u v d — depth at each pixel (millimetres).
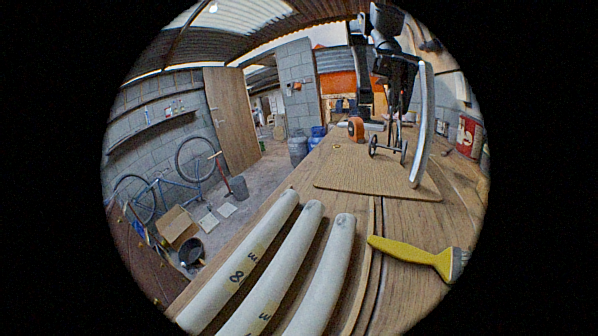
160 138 1104
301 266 88
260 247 93
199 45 885
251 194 1659
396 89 156
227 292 59
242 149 2255
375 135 214
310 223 105
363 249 90
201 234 1089
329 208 142
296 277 80
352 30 257
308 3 585
